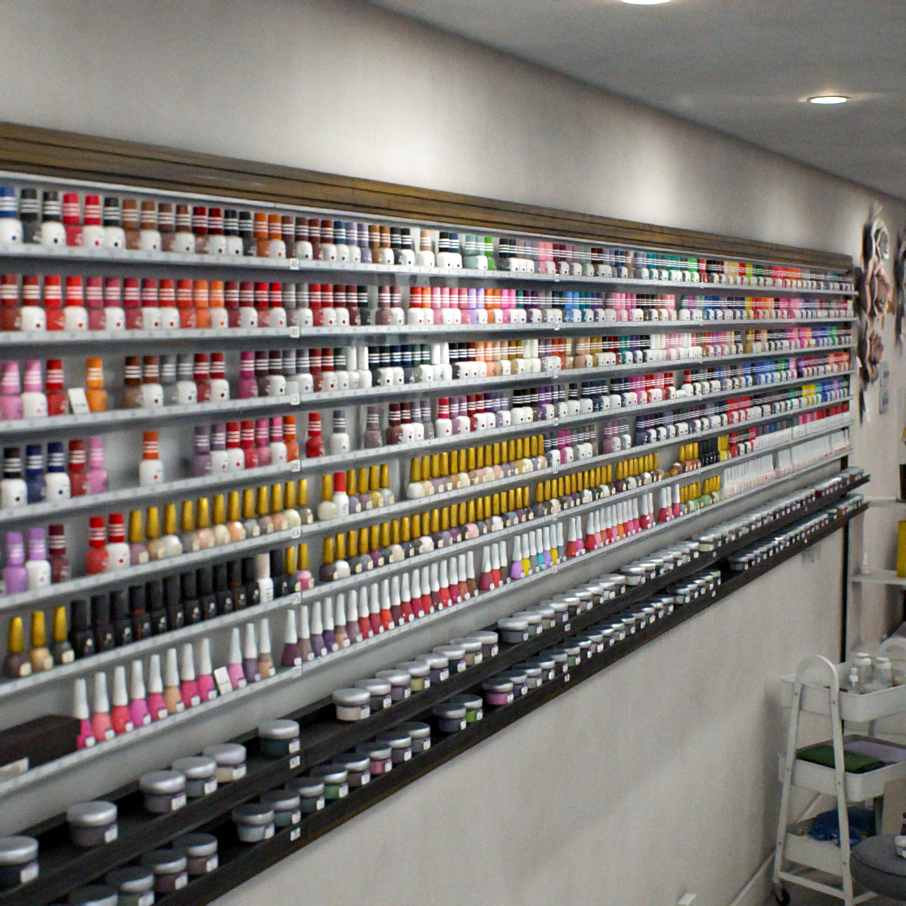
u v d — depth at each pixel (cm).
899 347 703.2
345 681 251.7
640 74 326.6
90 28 189.8
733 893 478.4
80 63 188.4
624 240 359.6
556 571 319.1
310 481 239.3
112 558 191.7
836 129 424.9
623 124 362.7
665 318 381.7
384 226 251.7
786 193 504.8
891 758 503.1
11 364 173.8
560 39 284.6
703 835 446.0
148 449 197.8
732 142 445.7
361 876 260.9
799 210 521.7
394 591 260.1
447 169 280.0
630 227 362.0
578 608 320.1
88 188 189.3
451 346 276.5
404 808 274.3
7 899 165.4
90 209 185.4
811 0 248.2
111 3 193.2
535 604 323.2
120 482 197.1
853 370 582.9
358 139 250.4
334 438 240.7
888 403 683.8
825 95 357.8
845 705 483.6
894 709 490.9
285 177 226.2
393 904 271.9
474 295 282.6
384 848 268.0
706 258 424.0
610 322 342.5
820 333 538.5
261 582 222.3
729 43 288.4
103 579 186.6
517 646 288.1
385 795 262.6
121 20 195.1
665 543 400.9
